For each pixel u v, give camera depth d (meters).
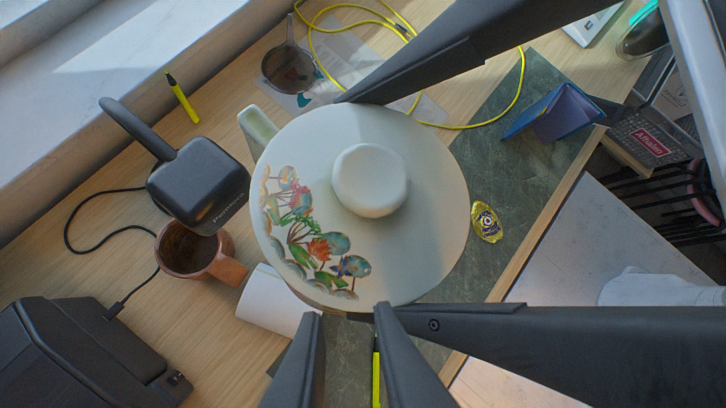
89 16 0.435
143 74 0.430
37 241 0.452
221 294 0.478
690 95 0.077
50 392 0.294
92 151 0.481
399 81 0.124
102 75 0.420
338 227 0.111
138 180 0.494
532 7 0.094
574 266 0.614
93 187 0.480
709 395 0.062
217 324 0.468
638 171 1.294
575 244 0.625
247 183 0.259
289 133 0.127
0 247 0.467
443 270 0.117
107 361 0.344
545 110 0.520
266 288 0.418
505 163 0.615
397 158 0.111
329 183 0.115
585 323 0.076
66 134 0.396
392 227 0.113
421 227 0.117
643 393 0.068
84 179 0.507
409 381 0.059
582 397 0.075
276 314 0.414
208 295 0.475
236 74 0.561
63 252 0.455
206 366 0.454
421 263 0.114
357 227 0.111
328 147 0.122
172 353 0.450
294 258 0.110
